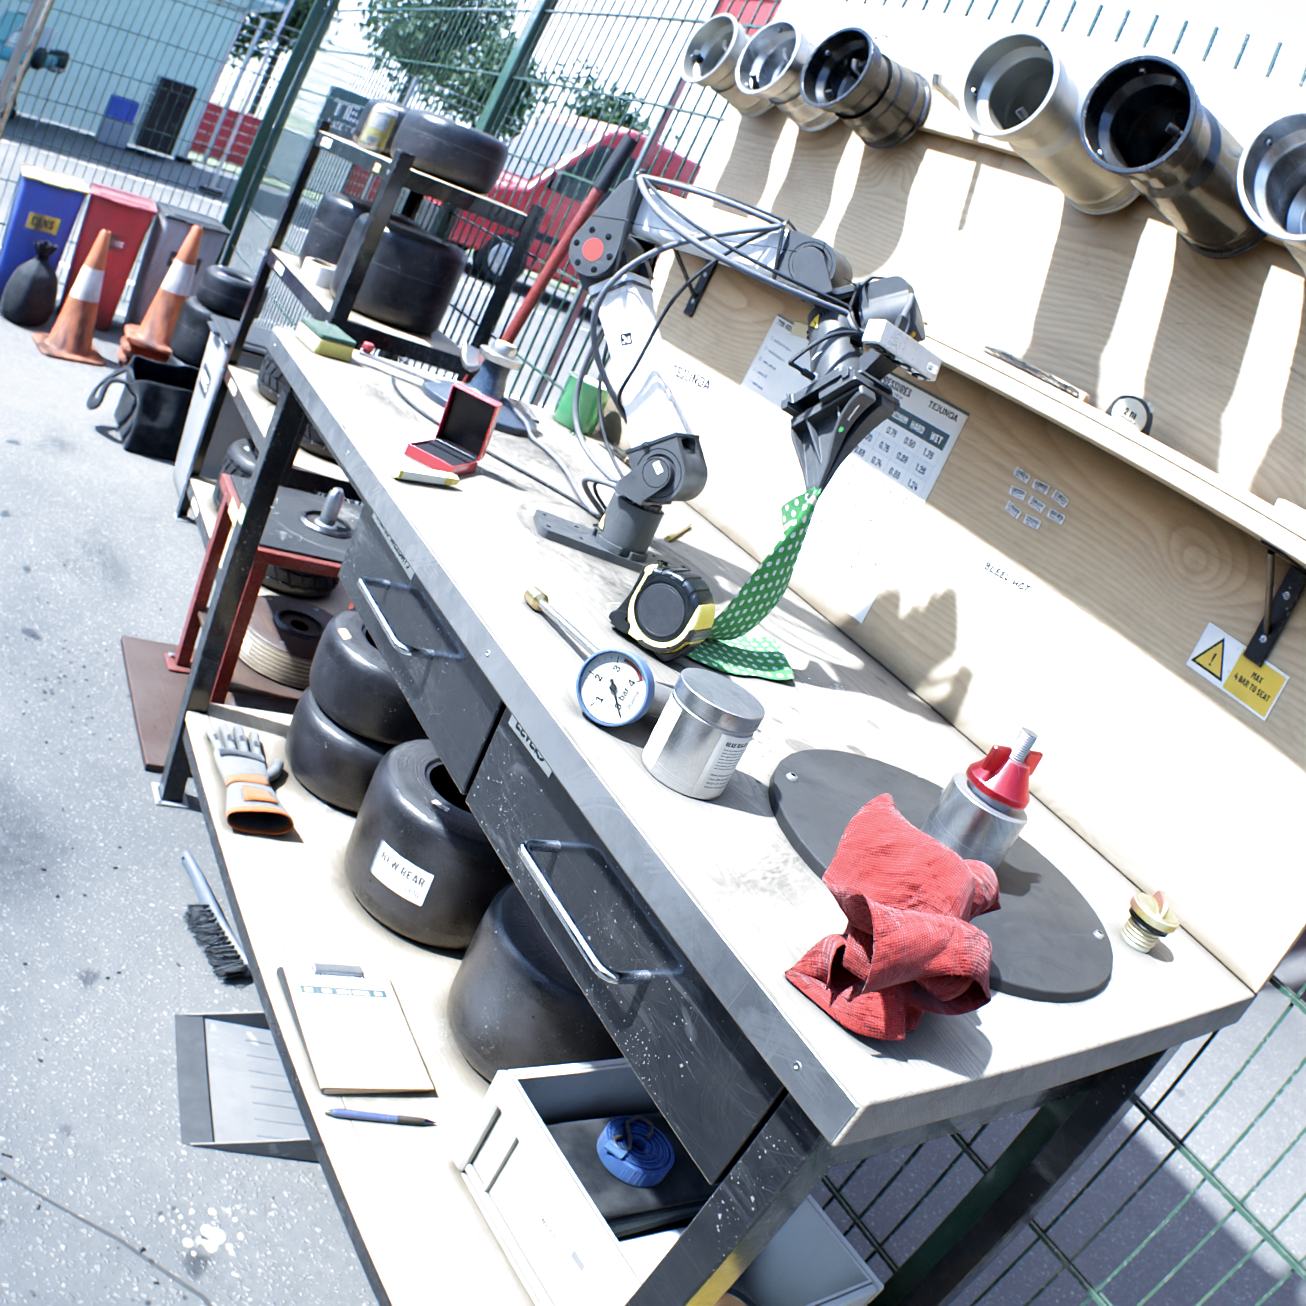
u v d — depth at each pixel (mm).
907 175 1465
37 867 1561
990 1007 703
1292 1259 836
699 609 1010
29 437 3019
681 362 1808
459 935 1552
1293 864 915
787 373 1601
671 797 793
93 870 1627
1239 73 1051
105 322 4344
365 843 1551
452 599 1001
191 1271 1079
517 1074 1160
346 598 2725
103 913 1555
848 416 1082
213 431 2968
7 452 2853
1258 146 846
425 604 1135
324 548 2035
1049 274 1253
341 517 2223
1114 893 1006
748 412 1656
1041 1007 731
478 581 1018
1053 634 1186
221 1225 1164
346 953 1467
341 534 2118
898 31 1516
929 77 1454
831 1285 1092
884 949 559
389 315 2352
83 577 2452
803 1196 661
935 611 1324
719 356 1733
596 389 1853
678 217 1192
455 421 1355
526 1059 1315
